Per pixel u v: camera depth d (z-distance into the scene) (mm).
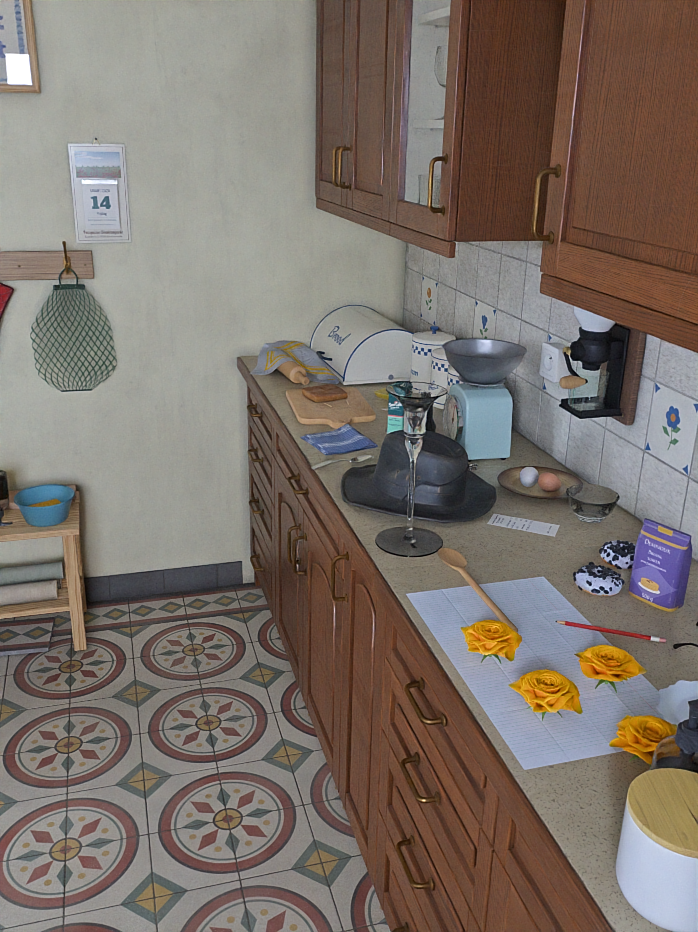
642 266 1196
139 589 3269
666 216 1141
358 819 2007
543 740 1167
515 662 1337
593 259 1313
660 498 1757
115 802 2286
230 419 3139
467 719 1209
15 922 1938
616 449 1897
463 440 2132
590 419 1993
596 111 1278
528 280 2225
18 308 2807
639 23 1164
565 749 1151
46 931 1918
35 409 2935
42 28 2552
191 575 3309
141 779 2369
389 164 2173
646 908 885
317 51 2749
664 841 849
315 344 3035
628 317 1244
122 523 3166
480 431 2119
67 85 2622
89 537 3150
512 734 1177
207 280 2941
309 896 2021
